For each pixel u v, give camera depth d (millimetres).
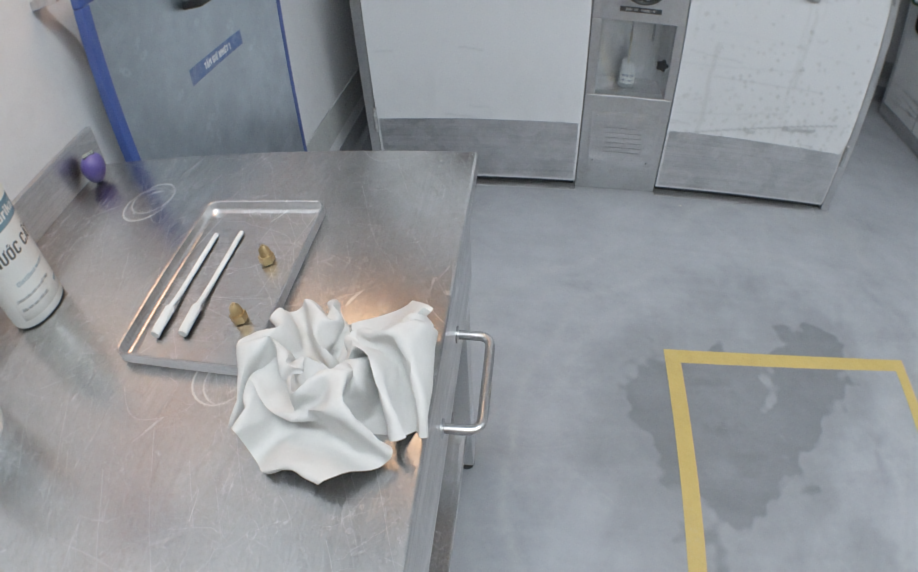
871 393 1436
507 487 1333
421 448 433
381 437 441
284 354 431
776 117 1808
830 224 2013
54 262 627
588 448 1397
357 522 391
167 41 896
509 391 1532
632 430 1425
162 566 361
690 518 1239
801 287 1765
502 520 1273
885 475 1241
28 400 469
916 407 1378
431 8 1701
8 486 397
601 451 1388
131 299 567
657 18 1619
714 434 1397
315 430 440
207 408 464
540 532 1247
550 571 1179
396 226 629
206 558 368
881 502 1188
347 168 722
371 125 2090
